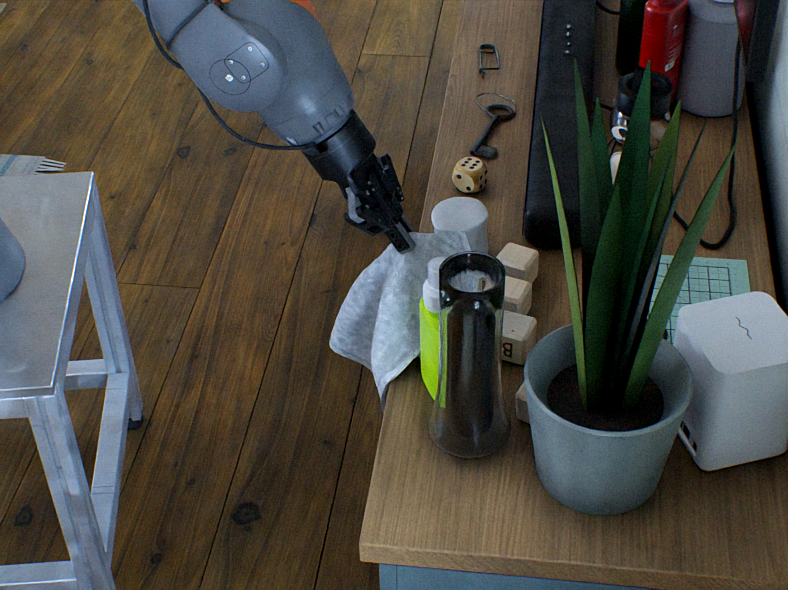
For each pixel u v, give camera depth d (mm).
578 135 1149
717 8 1825
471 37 2122
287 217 2725
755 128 2002
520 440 1425
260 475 2168
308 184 2816
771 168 1833
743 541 1310
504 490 1370
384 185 1469
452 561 1318
